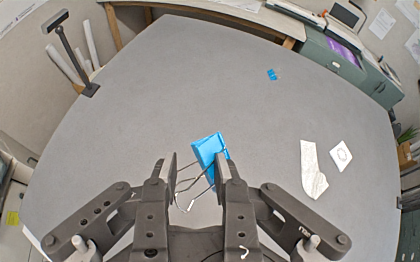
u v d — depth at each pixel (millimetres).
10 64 497
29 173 475
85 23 827
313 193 447
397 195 478
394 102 1024
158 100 541
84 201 375
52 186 371
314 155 511
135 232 52
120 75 576
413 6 402
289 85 647
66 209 353
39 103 873
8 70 498
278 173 477
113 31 1283
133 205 82
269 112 570
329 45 852
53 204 349
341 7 835
